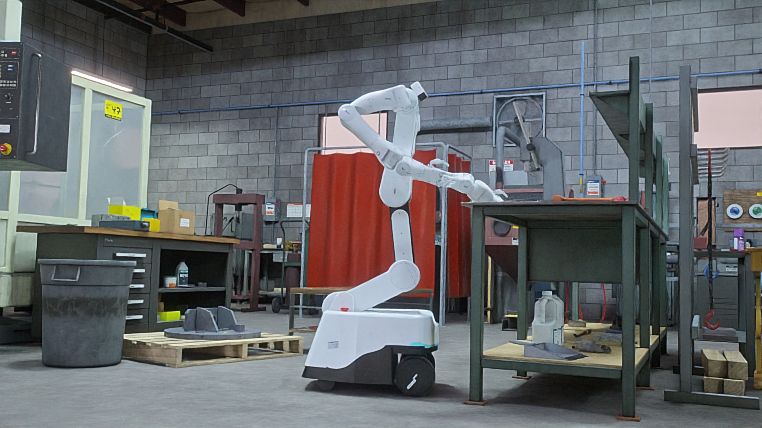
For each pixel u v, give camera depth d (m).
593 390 3.878
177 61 13.325
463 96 11.197
